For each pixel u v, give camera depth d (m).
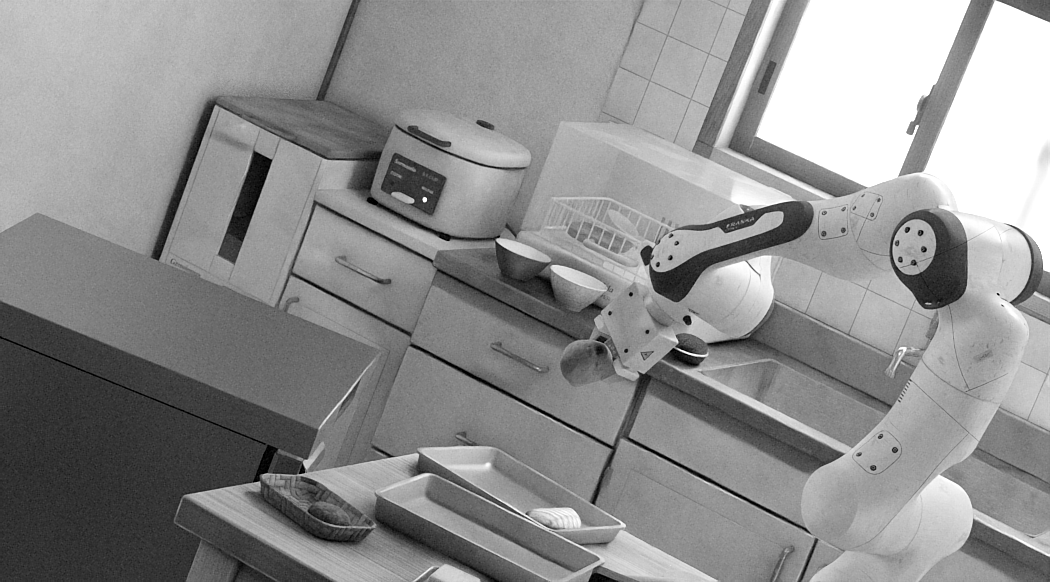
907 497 3.466
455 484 4.039
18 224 4.873
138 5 5.729
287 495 3.821
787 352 6.011
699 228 3.720
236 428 4.401
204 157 6.092
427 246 5.851
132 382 4.407
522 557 3.948
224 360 4.551
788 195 5.939
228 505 3.707
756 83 6.121
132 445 4.426
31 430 4.440
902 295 5.912
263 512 3.732
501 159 5.953
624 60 6.172
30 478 4.454
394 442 5.814
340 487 3.954
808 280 6.002
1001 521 5.716
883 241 3.559
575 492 5.639
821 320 5.992
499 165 5.954
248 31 6.130
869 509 3.452
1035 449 5.783
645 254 3.914
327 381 4.657
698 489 5.524
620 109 6.180
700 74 6.096
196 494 3.702
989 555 5.273
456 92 6.362
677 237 3.726
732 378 5.751
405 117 5.968
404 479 4.100
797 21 6.076
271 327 4.846
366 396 5.934
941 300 3.444
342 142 6.077
